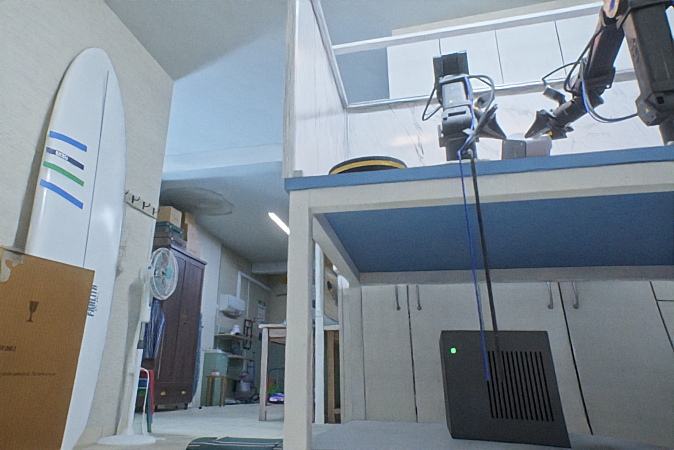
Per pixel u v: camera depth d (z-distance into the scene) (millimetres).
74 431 2467
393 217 1183
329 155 1637
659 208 1087
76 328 1158
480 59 2884
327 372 4866
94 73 3081
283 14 3465
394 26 3560
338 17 3482
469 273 1686
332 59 1787
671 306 1990
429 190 951
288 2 1210
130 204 3464
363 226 1257
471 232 1284
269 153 5287
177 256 6473
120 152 3193
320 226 1126
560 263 1575
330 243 1262
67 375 1120
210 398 7440
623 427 1894
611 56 1213
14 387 1012
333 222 1230
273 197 6888
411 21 3510
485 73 2842
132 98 3622
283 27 3589
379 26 3562
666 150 863
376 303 2293
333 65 1826
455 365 1158
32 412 1038
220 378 7865
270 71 4091
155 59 3983
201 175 5642
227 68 4067
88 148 2873
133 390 3035
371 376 2184
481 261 1576
